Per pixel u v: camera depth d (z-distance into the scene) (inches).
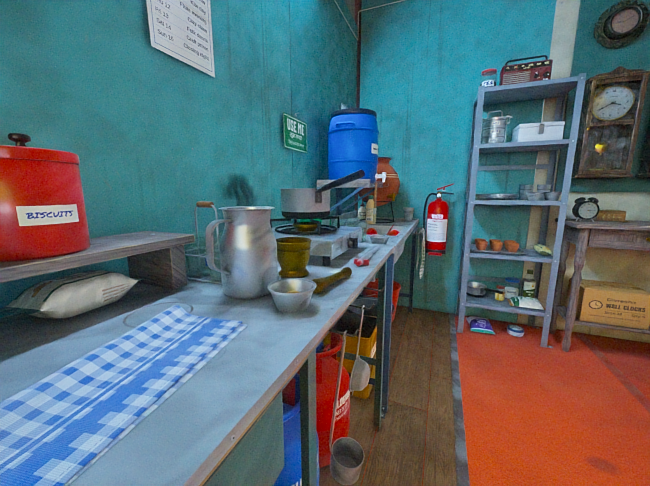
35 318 18.13
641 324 61.88
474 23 74.35
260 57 43.16
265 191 46.66
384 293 41.22
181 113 31.03
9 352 14.32
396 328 78.82
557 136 64.07
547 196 66.40
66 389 11.34
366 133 58.26
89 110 23.07
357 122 57.61
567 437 44.08
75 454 8.61
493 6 72.27
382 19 82.58
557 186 72.67
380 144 88.37
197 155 33.40
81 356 13.96
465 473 38.42
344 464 21.66
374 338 54.00
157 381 11.90
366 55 85.82
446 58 78.00
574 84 61.44
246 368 12.99
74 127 22.22
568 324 66.31
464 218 81.10
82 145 22.78
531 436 44.27
